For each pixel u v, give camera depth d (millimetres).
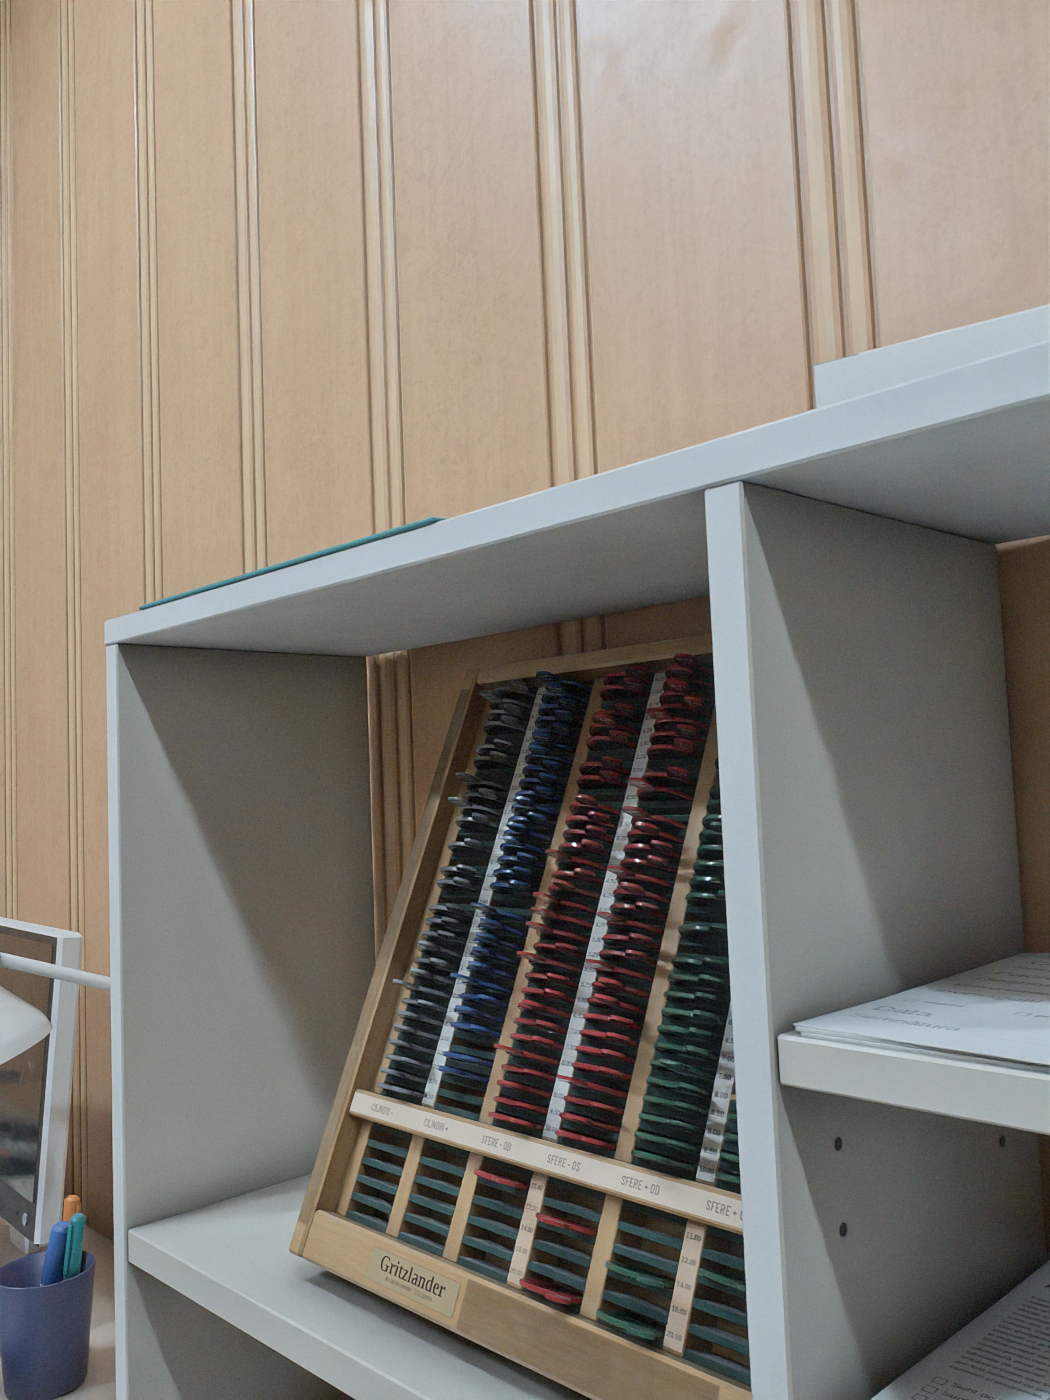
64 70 1504
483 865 776
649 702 713
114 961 815
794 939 436
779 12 703
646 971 625
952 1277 497
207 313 1213
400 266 973
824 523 475
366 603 694
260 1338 670
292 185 1098
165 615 769
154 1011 822
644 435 774
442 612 742
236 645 866
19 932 1186
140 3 1345
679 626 748
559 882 660
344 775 950
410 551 580
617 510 481
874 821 483
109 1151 1338
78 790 1421
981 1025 408
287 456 1094
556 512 505
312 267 1070
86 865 1401
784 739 442
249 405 1148
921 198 633
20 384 1591
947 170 623
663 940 625
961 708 546
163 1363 806
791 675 449
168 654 852
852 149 665
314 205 1070
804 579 461
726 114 730
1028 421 377
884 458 415
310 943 915
